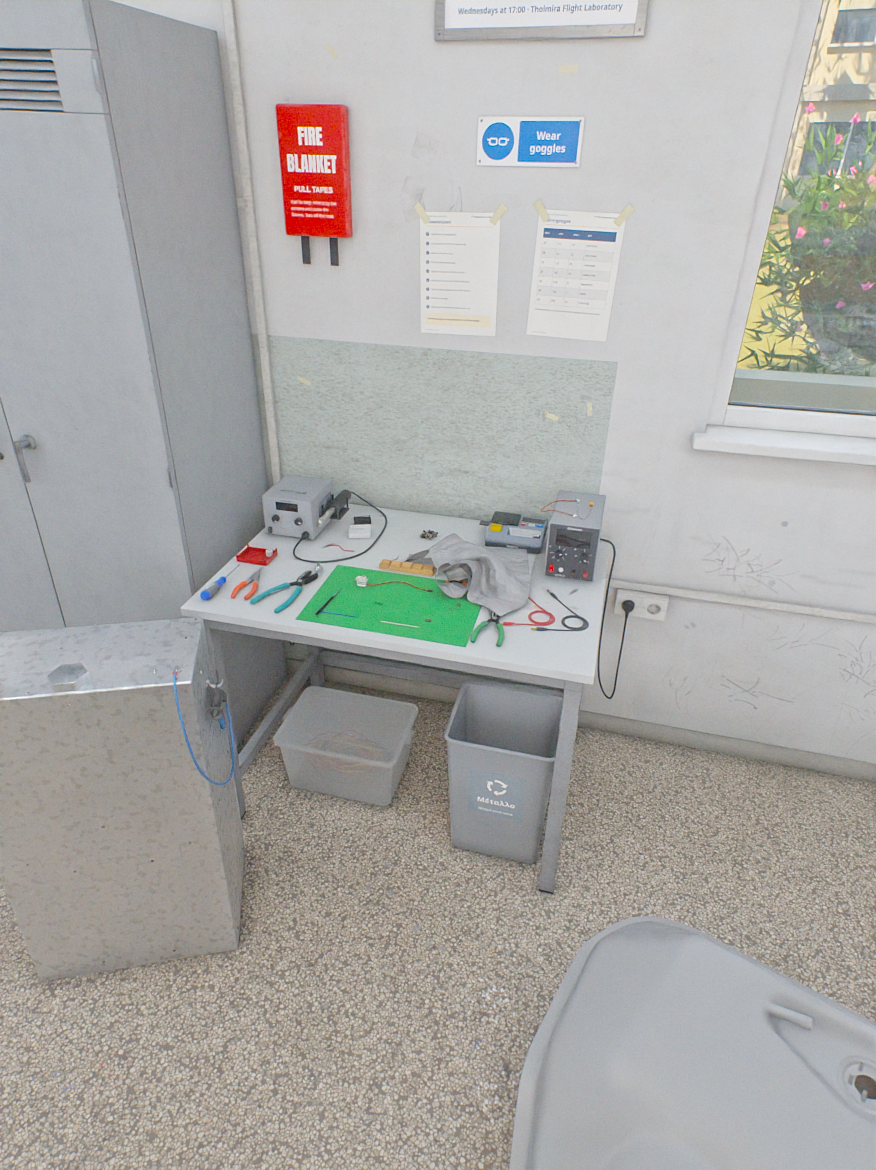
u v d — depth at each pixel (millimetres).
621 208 1788
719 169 1704
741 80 1621
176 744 1498
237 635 2343
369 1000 1740
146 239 1655
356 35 1761
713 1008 1375
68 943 1728
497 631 1729
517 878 2031
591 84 1689
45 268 1681
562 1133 1305
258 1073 1605
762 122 1645
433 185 1869
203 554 2072
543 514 2223
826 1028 1363
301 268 2054
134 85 1559
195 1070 1610
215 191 1890
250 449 2253
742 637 2251
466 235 1903
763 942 1887
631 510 2146
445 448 2201
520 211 1847
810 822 2225
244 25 1812
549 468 2148
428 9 1702
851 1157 1199
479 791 1966
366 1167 1466
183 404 1876
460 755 1913
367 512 2299
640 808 2255
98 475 1926
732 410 2015
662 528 2148
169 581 2041
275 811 2222
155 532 1969
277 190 1972
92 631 1571
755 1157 1208
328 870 2044
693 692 2390
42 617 2239
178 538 1959
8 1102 1560
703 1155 1224
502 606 1802
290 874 2032
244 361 2145
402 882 2014
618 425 2037
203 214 1852
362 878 2023
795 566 2103
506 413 2102
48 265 1675
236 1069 1612
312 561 2010
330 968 1805
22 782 1479
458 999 1745
